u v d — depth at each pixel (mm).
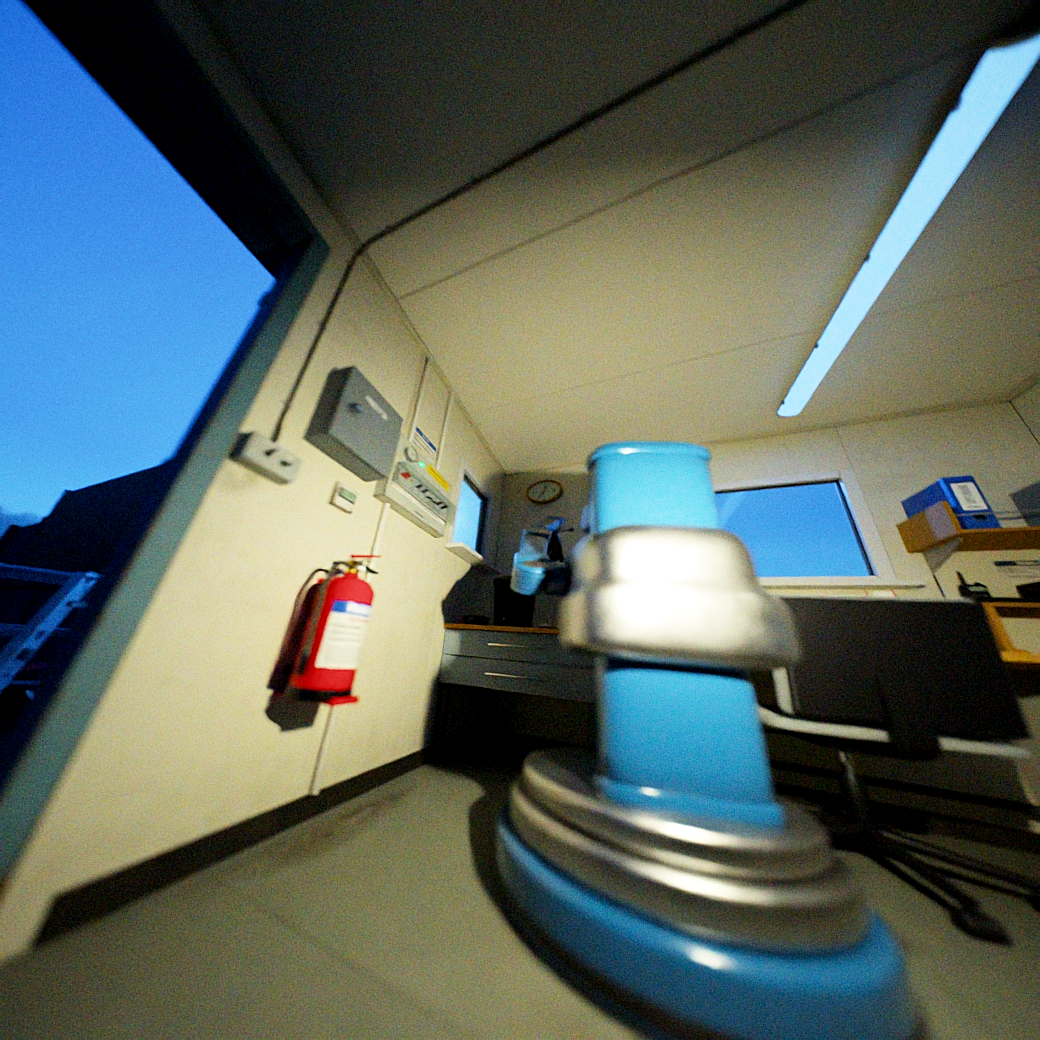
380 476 1116
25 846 474
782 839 526
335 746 986
